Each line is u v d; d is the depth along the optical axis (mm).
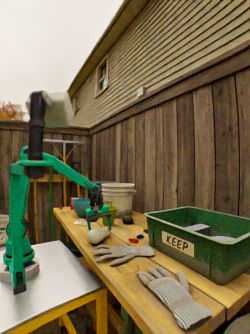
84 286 666
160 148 1345
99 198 857
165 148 1298
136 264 629
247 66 765
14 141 2193
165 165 1296
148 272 573
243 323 516
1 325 470
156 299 436
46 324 1119
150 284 479
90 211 840
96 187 848
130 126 1720
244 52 772
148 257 688
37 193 2336
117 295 479
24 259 686
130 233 966
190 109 1098
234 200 841
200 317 351
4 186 2121
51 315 540
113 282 515
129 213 1322
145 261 651
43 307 538
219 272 480
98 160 2402
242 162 812
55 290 628
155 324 355
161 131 1337
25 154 721
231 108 859
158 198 1352
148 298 440
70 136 2588
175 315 366
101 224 1123
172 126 1239
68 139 2573
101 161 2313
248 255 536
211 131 968
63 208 1543
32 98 316
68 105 375
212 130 962
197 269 554
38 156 317
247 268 543
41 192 2364
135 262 644
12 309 523
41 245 1034
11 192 522
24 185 716
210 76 943
